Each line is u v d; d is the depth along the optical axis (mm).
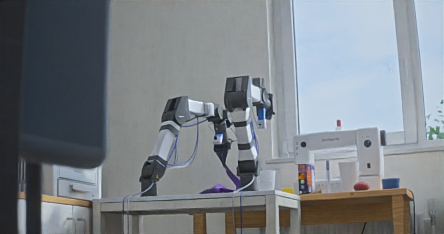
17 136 676
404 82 3351
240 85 2524
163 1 3771
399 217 2566
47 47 754
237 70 3549
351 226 3116
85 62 808
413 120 3303
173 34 3713
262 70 3503
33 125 721
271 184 2989
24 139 708
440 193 3093
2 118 661
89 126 802
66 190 2530
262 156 3422
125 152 3684
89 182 2714
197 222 2840
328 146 2925
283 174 3369
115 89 3774
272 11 3670
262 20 3551
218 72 3583
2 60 669
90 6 827
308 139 2960
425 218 3033
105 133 827
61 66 771
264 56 3512
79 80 795
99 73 829
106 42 848
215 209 2714
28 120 715
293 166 3359
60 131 757
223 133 3022
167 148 2749
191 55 3653
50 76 753
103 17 847
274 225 2284
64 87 771
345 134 2909
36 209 999
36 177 1008
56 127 752
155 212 2805
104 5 852
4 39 674
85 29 815
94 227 2527
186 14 3708
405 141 3300
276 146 3498
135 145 3671
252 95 2601
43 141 733
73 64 789
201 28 3662
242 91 2464
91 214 2557
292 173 3355
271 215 2294
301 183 2759
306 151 2948
